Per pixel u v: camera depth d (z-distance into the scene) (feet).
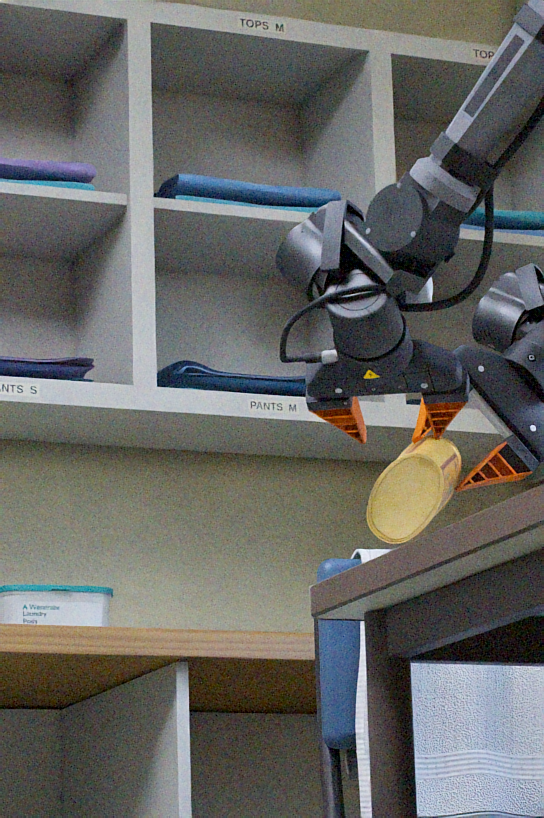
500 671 7.956
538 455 7.208
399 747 6.525
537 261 13.418
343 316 6.248
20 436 12.748
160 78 13.447
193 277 13.422
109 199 12.234
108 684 11.640
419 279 6.285
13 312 12.967
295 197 12.776
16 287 13.007
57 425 12.534
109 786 11.623
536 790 7.850
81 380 12.069
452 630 6.204
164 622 12.904
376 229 6.215
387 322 6.286
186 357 13.291
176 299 13.351
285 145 13.839
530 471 7.173
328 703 7.758
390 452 13.387
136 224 12.190
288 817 12.772
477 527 5.780
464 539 5.841
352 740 7.742
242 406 12.178
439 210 6.164
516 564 5.898
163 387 12.039
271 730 12.850
